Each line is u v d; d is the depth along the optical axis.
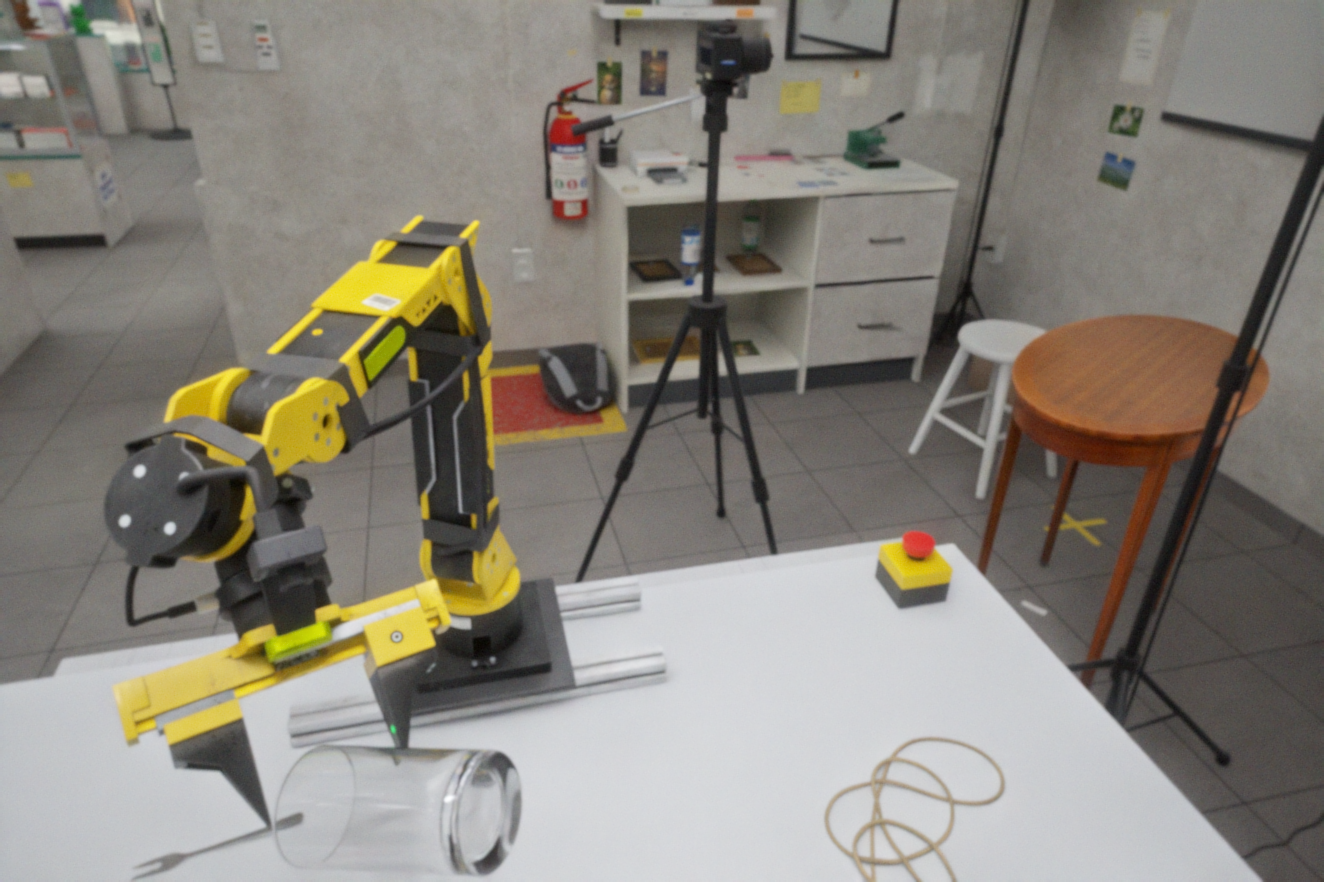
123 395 3.209
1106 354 1.883
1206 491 1.384
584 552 2.423
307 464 2.809
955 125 3.507
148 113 7.562
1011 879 0.786
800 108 3.309
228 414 0.573
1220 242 2.656
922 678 0.998
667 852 0.801
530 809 0.838
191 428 0.503
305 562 0.497
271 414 0.523
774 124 3.314
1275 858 1.652
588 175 3.225
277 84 2.838
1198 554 2.473
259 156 2.922
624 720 0.935
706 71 1.678
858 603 1.111
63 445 2.888
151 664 0.999
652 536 2.495
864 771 0.884
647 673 0.978
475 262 3.271
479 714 0.939
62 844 0.804
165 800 0.844
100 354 3.518
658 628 1.063
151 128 7.619
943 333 3.777
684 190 2.868
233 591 0.527
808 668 1.008
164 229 5.034
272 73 2.820
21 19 6.882
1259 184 2.518
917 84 3.385
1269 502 2.588
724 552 2.435
